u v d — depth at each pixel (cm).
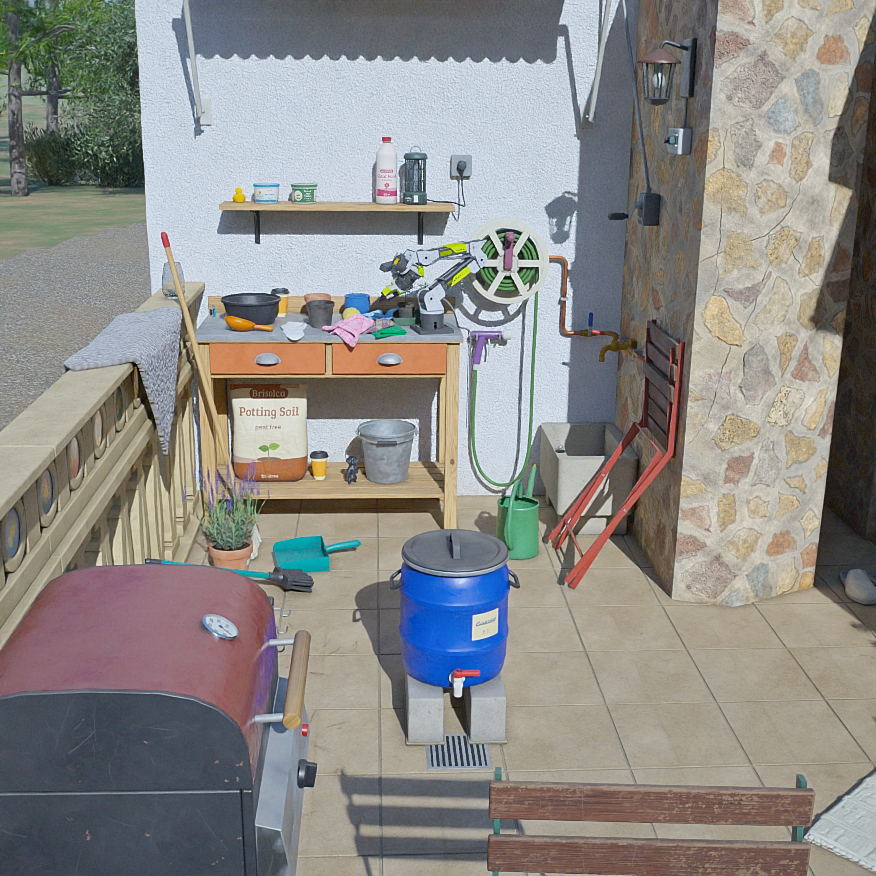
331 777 295.2
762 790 147.0
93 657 155.4
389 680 345.1
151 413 373.3
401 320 451.1
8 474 229.8
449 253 435.2
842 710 330.7
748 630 380.8
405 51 450.6
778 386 379.9
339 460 499.3
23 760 148.8
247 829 153.8
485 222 472.3
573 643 370.3
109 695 146.7
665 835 273.2
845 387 480.3
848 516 477.7
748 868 149.0
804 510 402.6
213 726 148.8
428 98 456.3
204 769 150.7
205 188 462.0
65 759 149.1
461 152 463.3
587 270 480.5
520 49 452.8
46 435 256.5
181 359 432.2
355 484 467.2
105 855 153.8
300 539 441.9
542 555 441.6
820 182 364.4
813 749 310.5
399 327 442.9
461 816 279.7
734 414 379.2
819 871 260.4
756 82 348.5
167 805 152.0
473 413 490.0
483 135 461.9
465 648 307.3
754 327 369.5
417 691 310.5
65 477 273.2
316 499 499.6
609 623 384.8
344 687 340.6
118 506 337.3
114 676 150.5
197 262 470.6
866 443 459.8
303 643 178.6
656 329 410.5
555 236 475.6
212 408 424.1
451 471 454.2
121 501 338.5
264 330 440.9
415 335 435.3
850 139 365.7
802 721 324.6
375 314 458.9
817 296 377.2
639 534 452.3
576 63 455.5
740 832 274.5
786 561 405.0
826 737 316.5
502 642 314.8
